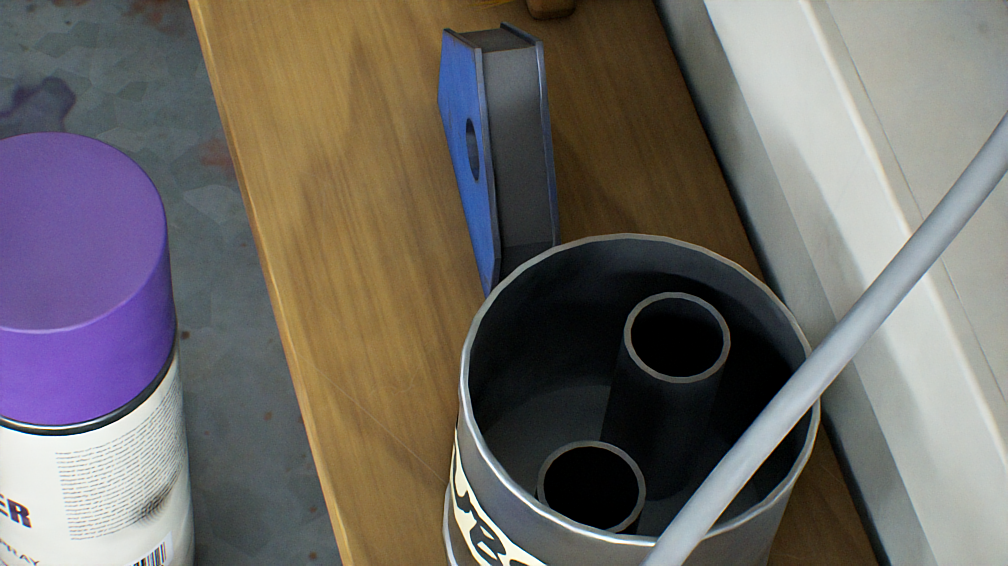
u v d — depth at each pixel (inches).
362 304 25.34
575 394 24.72
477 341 22.11
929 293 21.16
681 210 26.28
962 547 21.56
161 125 36.04
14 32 36.77
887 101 22.21
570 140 26.68
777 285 25.94
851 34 22.60
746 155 26.09
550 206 24.56
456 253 25.77
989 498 20.72
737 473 18.89
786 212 25.18
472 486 21.98
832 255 23.34
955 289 21.16
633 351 22.27
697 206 26.33
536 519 21.10
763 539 22.07
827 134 22.81
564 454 22.15
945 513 21.80
